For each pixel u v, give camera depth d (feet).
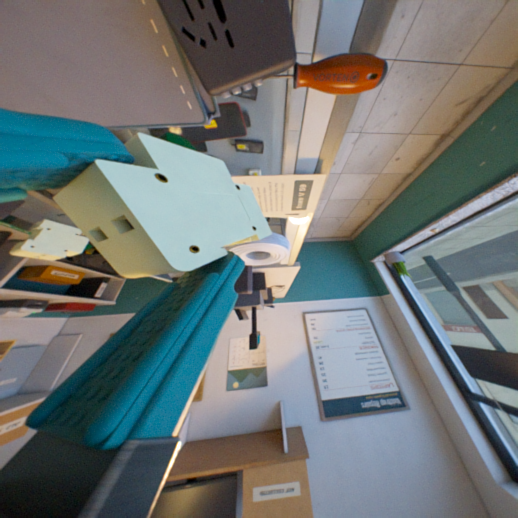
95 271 4.974
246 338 4.604
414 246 4.506
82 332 4.510
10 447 3.251
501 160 2.549
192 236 0.209
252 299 2.145
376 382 4.137
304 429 3.595
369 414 3.760
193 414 3.653
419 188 3.909
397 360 4.469
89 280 4.833
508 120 2.449
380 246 5.389
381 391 4.034
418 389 4.111
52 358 4.084
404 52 2.136
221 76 0.351
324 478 3.206
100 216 0.178
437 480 3.258
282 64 0.345
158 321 0.168
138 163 0.198
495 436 3.155
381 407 3.856
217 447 3.182
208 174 0.264
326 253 6.588
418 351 4.266
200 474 2.672
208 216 0.243
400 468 3.328
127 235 0.178
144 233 0.167
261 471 2.772
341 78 0.433
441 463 3.395
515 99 2.368
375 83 0.449
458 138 3.076
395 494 3.132
